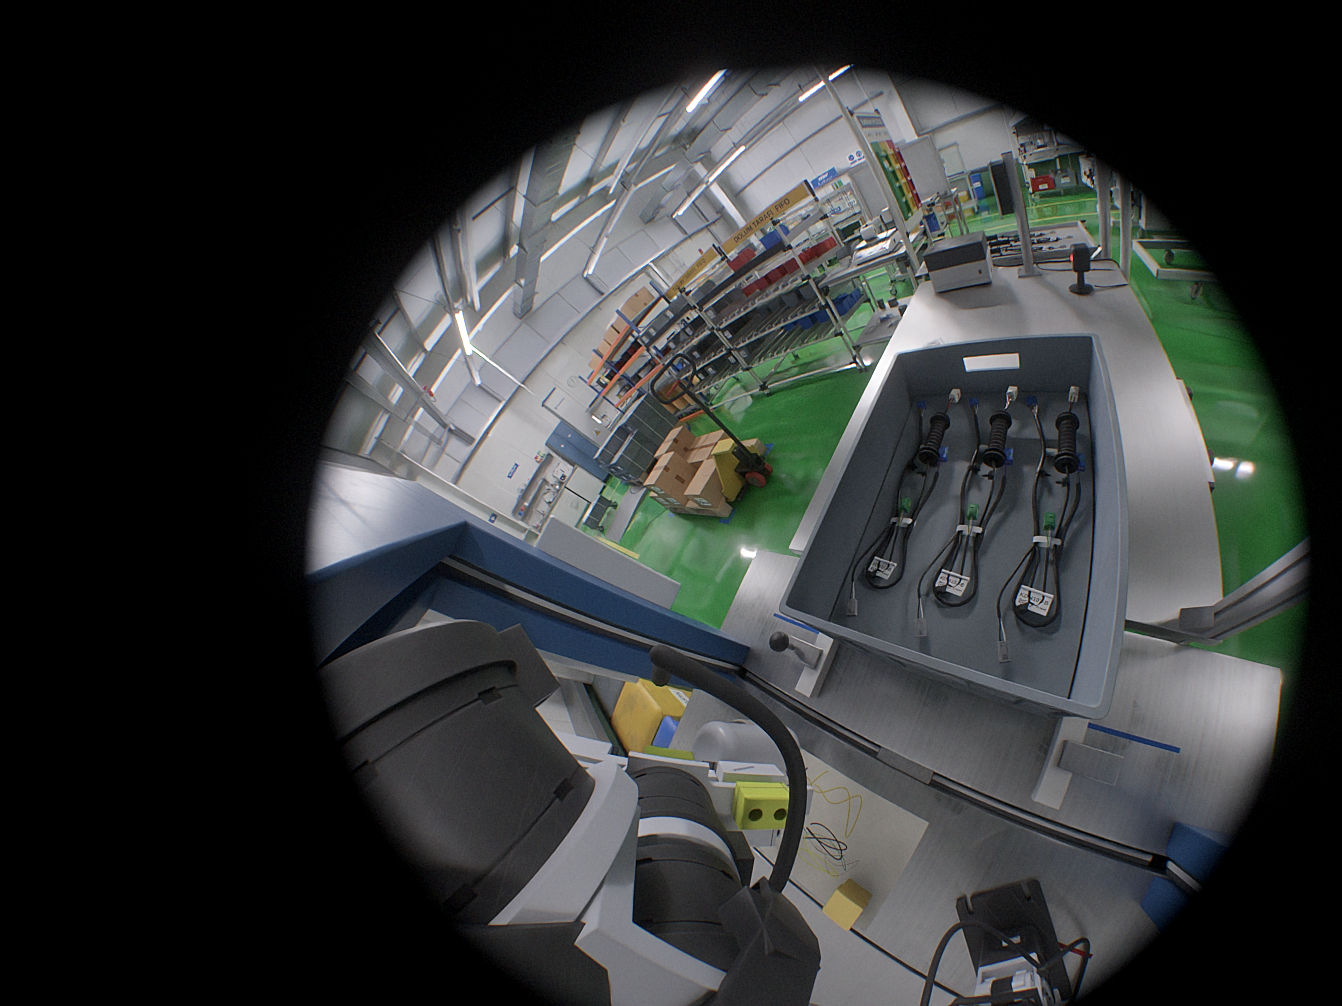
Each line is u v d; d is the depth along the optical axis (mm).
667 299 3089
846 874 384
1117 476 240
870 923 323
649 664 512
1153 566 328
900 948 281
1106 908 178
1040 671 310
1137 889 167
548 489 5839
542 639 360
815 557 455
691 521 2954
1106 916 171
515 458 5109
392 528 99
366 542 67
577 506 6120
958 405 554
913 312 1016
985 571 401
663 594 640
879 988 252
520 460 5210
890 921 312
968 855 317
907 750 440
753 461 2231
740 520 2471
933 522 480
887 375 530
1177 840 160
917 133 3174
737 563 2248
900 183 1121
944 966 237
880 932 308
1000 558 396
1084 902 199
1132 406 419
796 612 404
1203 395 818
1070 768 279
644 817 84
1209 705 212
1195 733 212
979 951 225
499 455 4808
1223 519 680
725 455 2380
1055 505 375
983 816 335
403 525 114
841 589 529
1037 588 351
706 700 714
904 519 496
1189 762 203
